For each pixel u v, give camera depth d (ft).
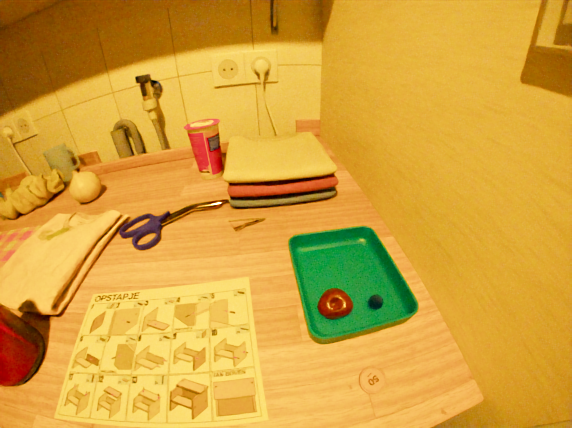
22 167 1.607
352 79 1.142
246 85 1.689
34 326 0.555
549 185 0.284
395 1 0.592
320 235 0.884
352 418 0.440
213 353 0.584
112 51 1.258
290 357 0.581
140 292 0.738
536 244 0.323
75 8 0.948
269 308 0.710
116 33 1.177
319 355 0.583
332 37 1.286
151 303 0.705
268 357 0.582
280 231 1.005
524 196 0.346
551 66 0.221
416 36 0.563
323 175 1.078
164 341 0.600
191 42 1.379
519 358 0.336
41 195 1.204
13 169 1.582
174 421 0.421
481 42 0.350
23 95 1.196
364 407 0.459
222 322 0.666
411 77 0.658
